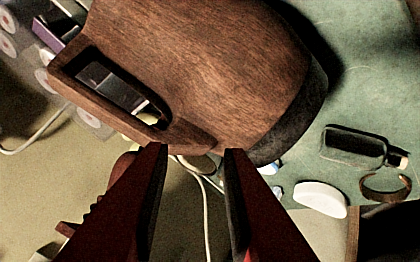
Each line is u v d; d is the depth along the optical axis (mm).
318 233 592
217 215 570
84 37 153
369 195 326
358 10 183
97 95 144
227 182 62
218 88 145
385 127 253
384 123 250
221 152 188
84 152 415
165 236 472
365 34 194
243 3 153
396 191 320
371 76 219
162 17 143
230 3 150
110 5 143
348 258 520
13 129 349
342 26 198
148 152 63
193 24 144
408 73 201
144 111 421
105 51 161
